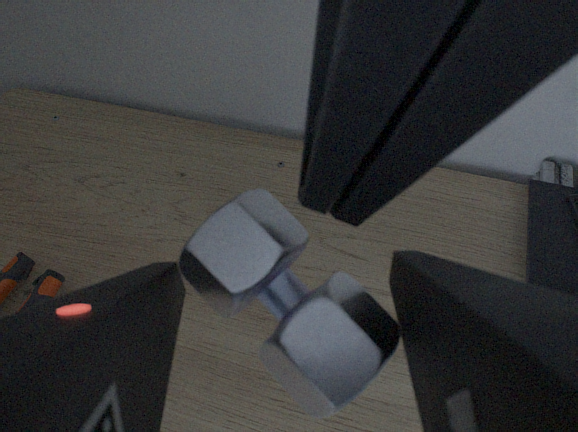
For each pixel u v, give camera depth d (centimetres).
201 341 42.1
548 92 42.4
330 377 8.5
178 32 50.6
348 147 7.7
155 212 50.9
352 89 6.9
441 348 6.9
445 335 6.6
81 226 50.4
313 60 9.2
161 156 55.7
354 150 7.7
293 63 49.1
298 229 10.0
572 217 42.9
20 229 50.7
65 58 60.2
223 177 53.2
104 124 59.6
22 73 65.9
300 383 8.9
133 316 7.5
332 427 37.3
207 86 56.2
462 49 6.1
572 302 5.5
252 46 49.0
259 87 53.6
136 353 7.5
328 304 8.8
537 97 43.2
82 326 5.7
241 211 9.2
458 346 6.1
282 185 52.0
